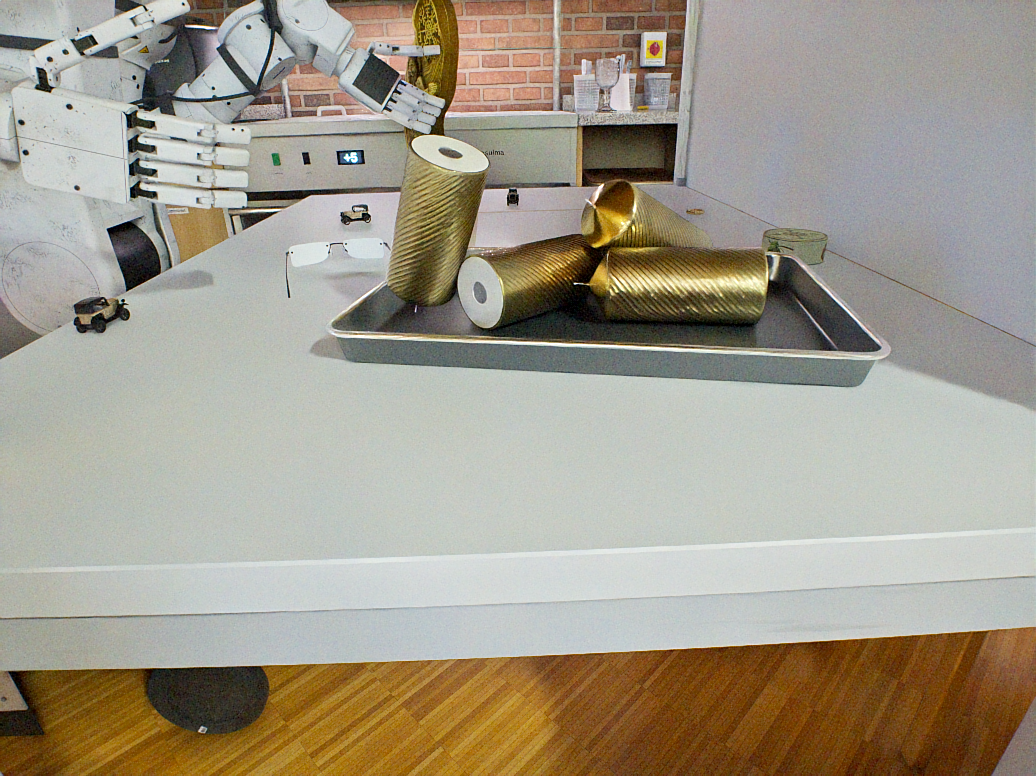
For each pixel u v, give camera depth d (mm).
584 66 2289
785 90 891
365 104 1035
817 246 717
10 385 459
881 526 285
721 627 313
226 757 952
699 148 1286
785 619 312
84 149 475
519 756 947
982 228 532
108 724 1005
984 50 518
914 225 623
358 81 1001
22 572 271
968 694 1016
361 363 481
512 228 974
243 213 1936
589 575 281
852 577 287
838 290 630
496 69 2444
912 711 993
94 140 472
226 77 922
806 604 308
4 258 761
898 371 443
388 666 1108
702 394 417
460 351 456
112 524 300
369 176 1974
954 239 567
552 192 1343
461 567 276
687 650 1124
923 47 595
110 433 386
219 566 273
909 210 630
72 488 330
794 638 318
